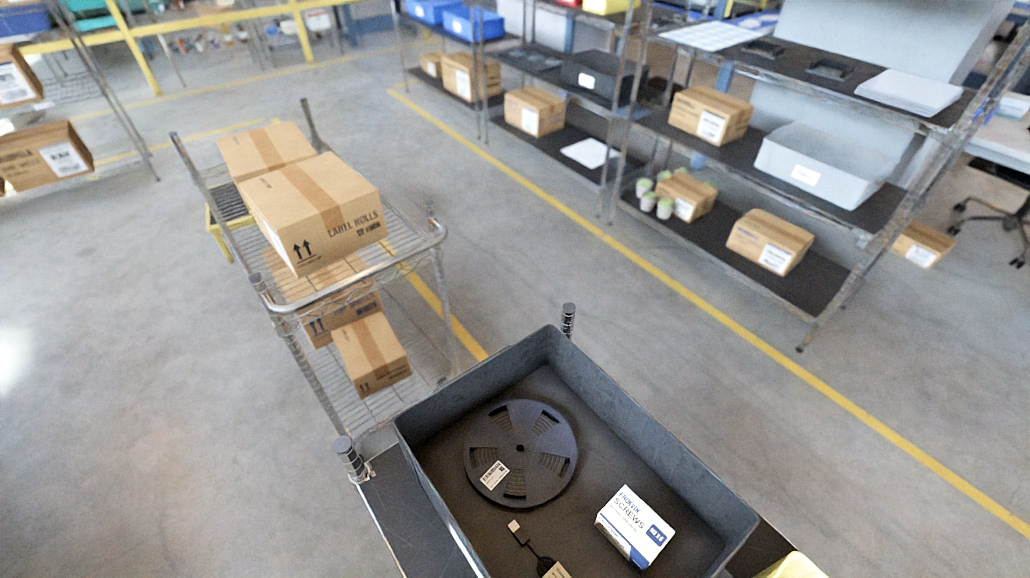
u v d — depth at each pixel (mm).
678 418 1753
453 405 702
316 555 1392
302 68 4560
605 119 3732
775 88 2659
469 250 2480
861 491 1551
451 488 663
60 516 1453
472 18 2855
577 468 687
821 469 1608
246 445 1649
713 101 2016
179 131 3511
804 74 1578
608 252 2481
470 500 651
